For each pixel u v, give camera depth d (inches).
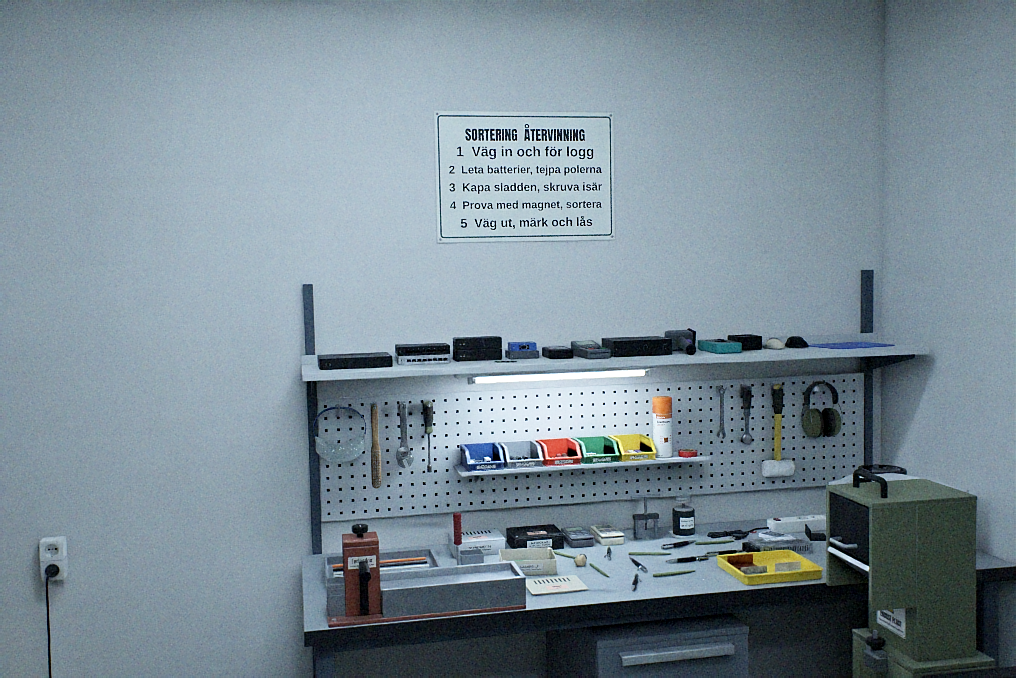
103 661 120.20
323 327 122.83
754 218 133.60
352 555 99.07
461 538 111.70
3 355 115.58
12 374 115.92
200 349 120.01
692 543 124.14
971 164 119.52
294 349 122.29
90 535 118.89
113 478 118.98
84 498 118.47
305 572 115.81
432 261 125.05
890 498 94.81
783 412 135.03
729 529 130.23
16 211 114.83
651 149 129.97
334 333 123.15
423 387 125.91
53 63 114.58
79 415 117.71
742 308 134.13
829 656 140.37
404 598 99.16
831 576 101.18
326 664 99.63
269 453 122.52
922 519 94.26
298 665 125.05
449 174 124.61
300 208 121.29
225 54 118.32
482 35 124.42
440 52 123.50
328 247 122.29
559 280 128.62
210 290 119.78
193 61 117.64
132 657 120.85
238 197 119.71
